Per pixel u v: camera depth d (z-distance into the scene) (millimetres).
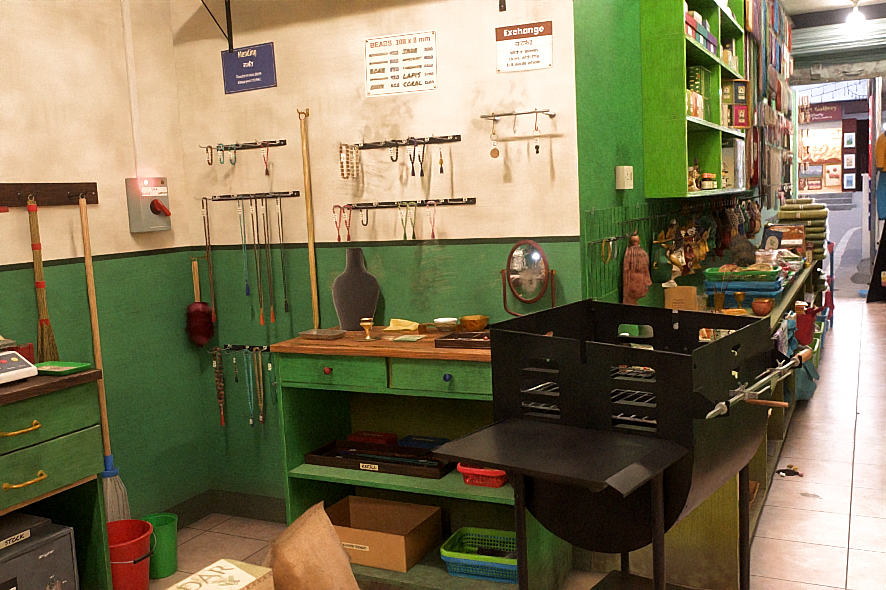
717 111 4314
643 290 3253
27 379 2447
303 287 3352
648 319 2285
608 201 3131
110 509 3085
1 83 2803
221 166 3459
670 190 3569
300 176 3291
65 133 3028
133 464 3320
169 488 3492
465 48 2917
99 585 2657
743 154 5142
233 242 3482
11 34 2835
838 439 4313
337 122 3185
